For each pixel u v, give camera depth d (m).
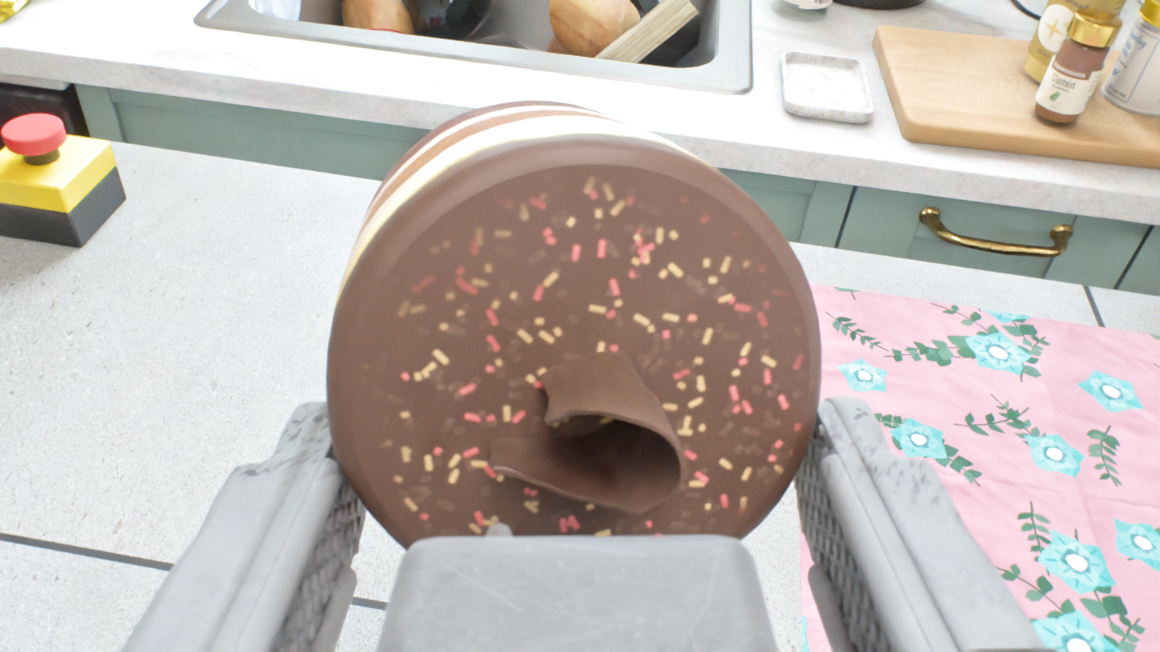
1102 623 0.515
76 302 0.652
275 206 0.752
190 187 0.764
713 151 0.864
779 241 0.152
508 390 0.151
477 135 0.163
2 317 0.636
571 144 0.143
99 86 0.955
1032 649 0.111
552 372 0.150
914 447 0.603
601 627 0.073
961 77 0.940
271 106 0.896
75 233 0.686
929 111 0.881
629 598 0.076
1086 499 0.579
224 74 0.882
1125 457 0.610
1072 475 0.594
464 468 0.155
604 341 0.151
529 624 0.073
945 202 0.912
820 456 0.165
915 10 1.112
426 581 0.078
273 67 0.899
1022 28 1.094
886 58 0.965
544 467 0.144
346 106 0.885
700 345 0.154
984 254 0.954
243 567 0.129
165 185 0.763
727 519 0.165
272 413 0.589
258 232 0.725
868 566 0.130
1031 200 0.853
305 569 0.135
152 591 0.491
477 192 0.141
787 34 1.036
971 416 0.628
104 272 0.678
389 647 0.071
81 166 0.682
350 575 0.164
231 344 0.632
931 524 0.136
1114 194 0.838
